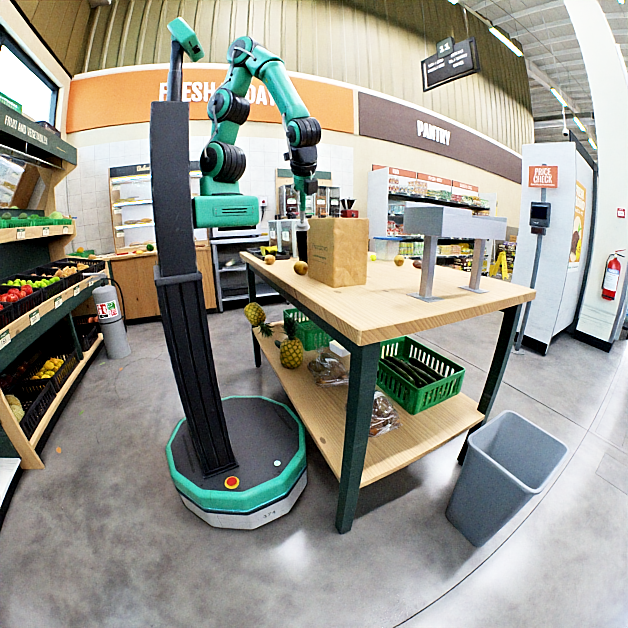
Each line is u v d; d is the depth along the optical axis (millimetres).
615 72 853
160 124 459
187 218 556
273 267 1061
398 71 3521
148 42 2134
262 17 2519
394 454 759
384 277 858
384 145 3808
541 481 596
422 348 1226
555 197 1535
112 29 1833
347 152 3622
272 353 1434
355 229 695
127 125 2427
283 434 955
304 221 741
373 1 2882
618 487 568
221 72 2601
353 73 3288
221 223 621
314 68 3046
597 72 1045
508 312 768
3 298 960
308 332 1419
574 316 2159
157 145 472
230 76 540
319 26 2831
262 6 2441
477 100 4335
